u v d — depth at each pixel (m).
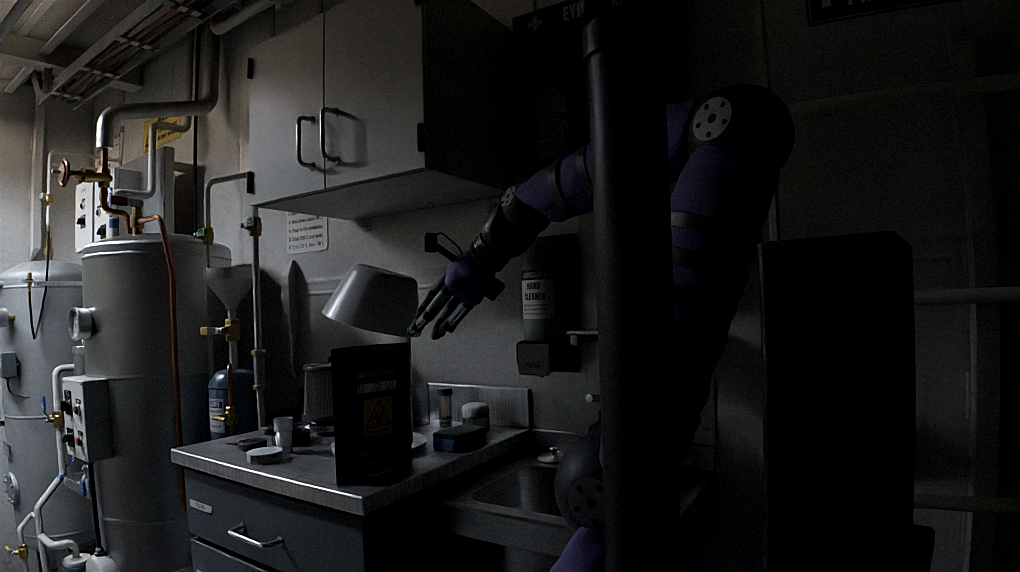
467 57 1.124
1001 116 0.800
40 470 1.992
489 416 1.305
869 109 0.906
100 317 1.424
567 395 1.210
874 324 0.357
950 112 0.840
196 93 1.937
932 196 0.860
